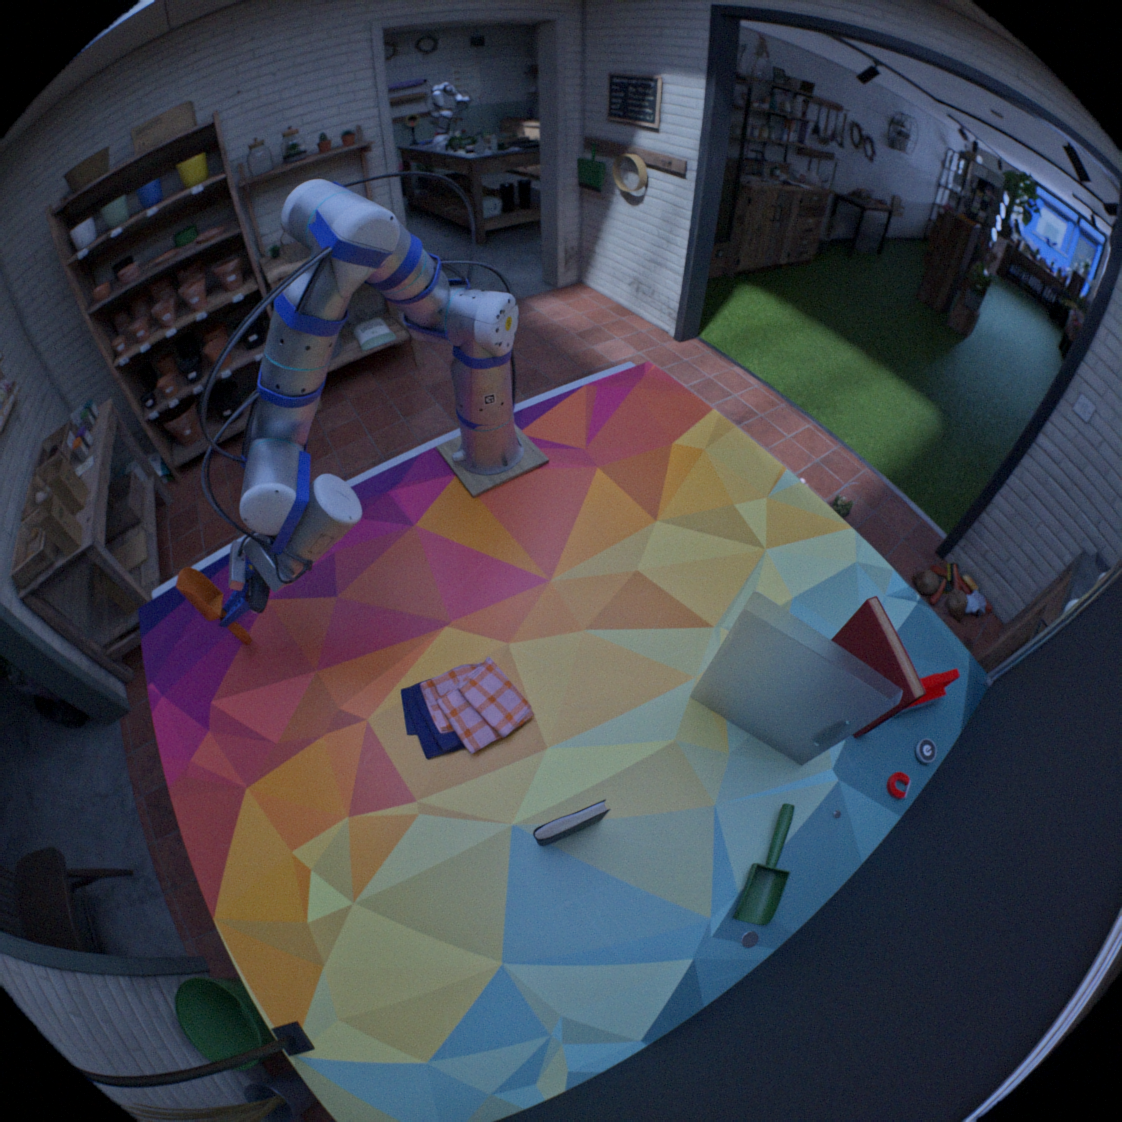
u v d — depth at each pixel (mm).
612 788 789
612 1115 349
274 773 782
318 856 703
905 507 2252
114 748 1506
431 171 5443
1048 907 198
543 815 764
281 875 675
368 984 579
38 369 1529
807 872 681
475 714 829
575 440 1259
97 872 1033
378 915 653
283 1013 521
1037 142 1358
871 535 2143
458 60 4407
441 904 672
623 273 3112
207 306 1883
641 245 2817
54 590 1367
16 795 1251
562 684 898
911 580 1993
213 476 2401
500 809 769
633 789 787
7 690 1563
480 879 699
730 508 1133
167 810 1398
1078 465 1213
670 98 1906
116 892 1149
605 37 1857
